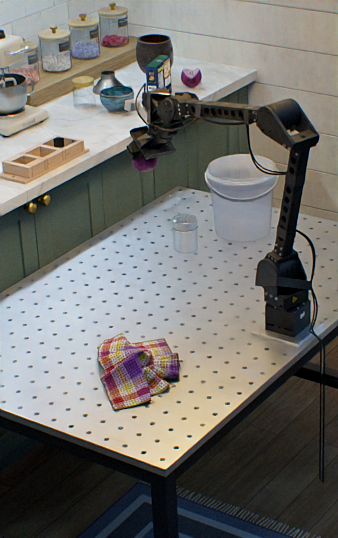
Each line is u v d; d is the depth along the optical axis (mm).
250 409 3037
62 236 3916
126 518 3765
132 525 3734
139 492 3875
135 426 2898
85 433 2880
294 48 4442
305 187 4637
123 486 3911
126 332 3297
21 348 3234
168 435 2860
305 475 3924
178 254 3682
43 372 3125
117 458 2821
